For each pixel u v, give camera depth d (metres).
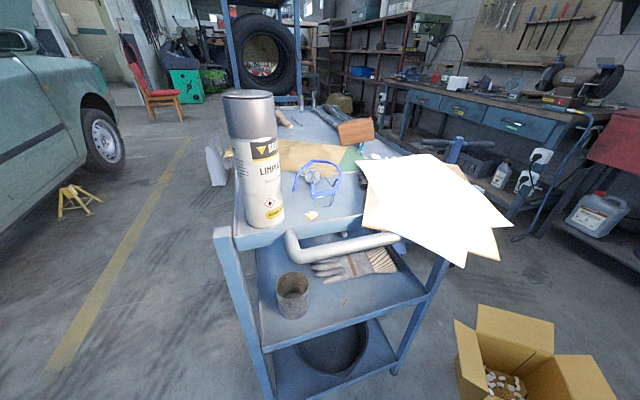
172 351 0.984
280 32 1.621
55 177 1.505
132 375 0.908
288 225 0.375
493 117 1.694
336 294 0.637
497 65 2.233
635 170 1.199
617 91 1.551
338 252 0.317
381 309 0.585
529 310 1.209
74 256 1.401
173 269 1.347
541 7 1.852
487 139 2.457
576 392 0.722
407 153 0.634
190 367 0.938
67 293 1.193
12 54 1.333
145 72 4.669
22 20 1.482
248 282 1.290
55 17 5.805
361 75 4.176
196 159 2.681
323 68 6.470
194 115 4.410
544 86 1.572
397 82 2.681
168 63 4.777
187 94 5.193
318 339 0.923
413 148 2.620
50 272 1.298
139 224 1.672
